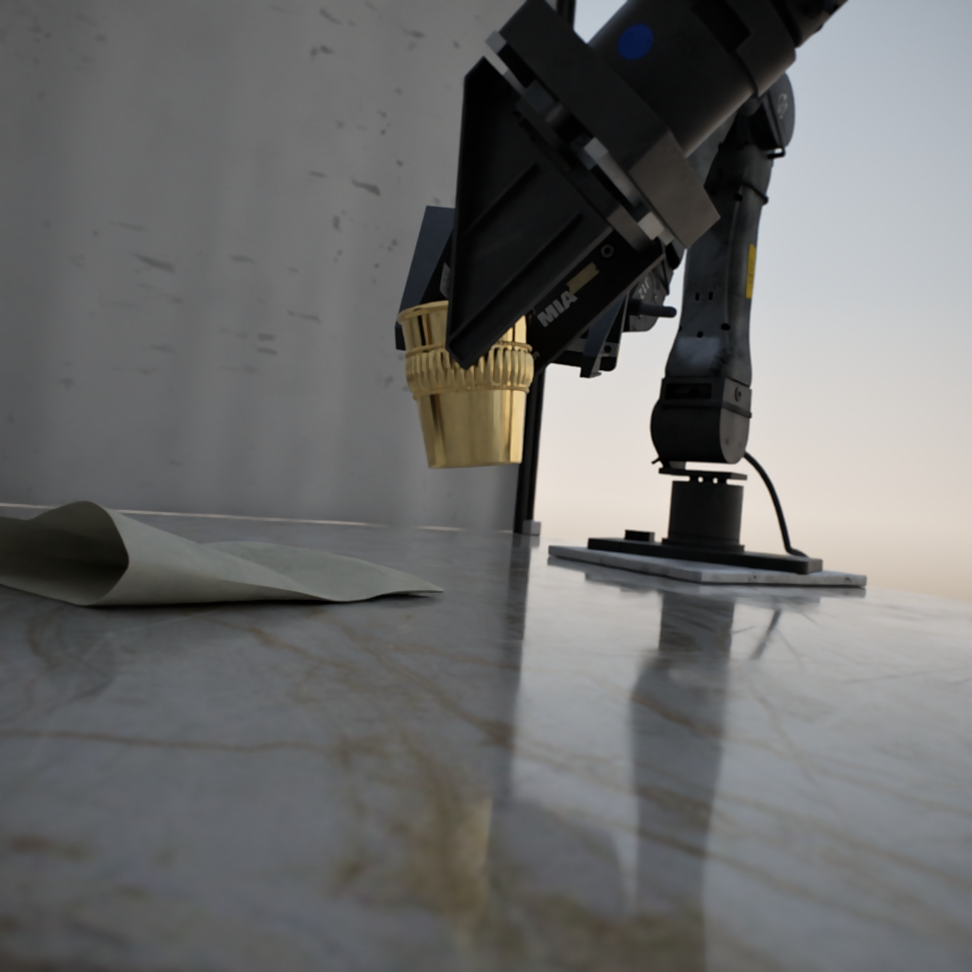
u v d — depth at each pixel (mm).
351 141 1070
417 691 244
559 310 379
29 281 900
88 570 434
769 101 725
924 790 192
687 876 138
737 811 169
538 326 383
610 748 204
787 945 118
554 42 303
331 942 109
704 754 206
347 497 1084
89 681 226
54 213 905
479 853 140
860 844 157
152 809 146
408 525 1115
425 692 244
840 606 569
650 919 122
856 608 565
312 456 1056
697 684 285
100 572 430
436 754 189
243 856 132
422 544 818
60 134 905
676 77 313
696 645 364
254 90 1003
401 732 203
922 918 130
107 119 929
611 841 149
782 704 266
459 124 1143
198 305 982
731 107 329
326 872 129
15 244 895
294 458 1043
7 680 220
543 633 362
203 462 992
